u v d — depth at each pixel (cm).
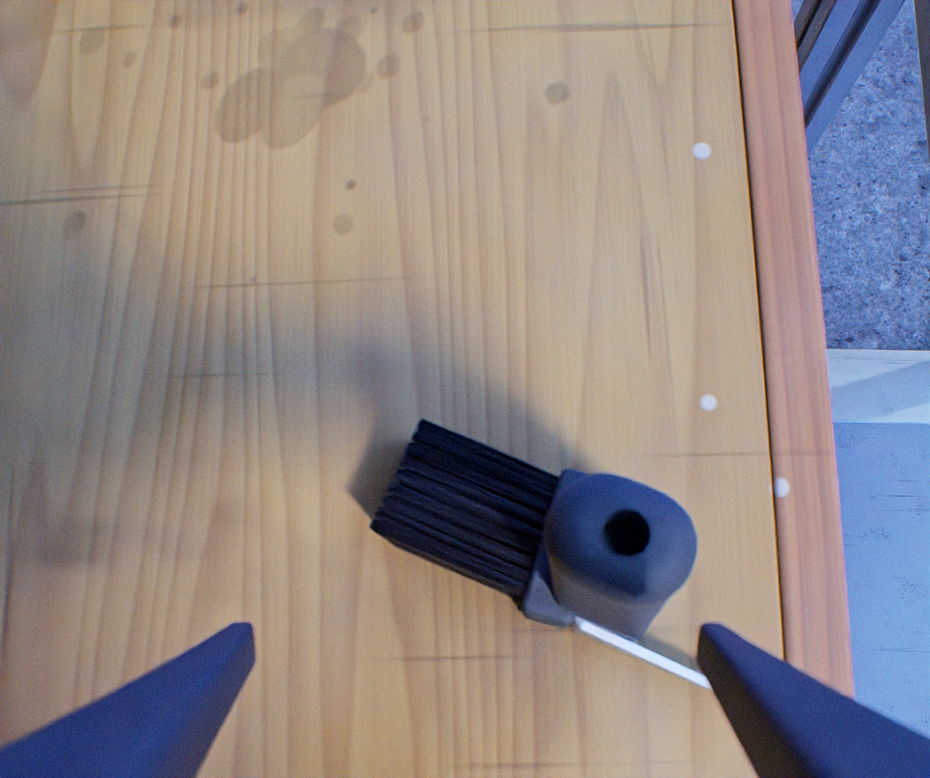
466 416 22.5
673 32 23.9
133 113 24.5
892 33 120.6
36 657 22.2
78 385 23.3
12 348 23.6
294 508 22.4
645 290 22.7
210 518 22.5
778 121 23.2
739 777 20.6
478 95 23.9
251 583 22.1
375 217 23.5
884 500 85.6
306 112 24.2
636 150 23.3
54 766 8.6
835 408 97.6
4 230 24.2
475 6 24.4
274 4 24.8
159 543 22.5
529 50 24.0
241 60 24.6
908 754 8.6
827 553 21.3
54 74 24.9
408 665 21.6
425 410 22.6
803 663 21.0
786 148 23.1
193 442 22.8
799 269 22.5
